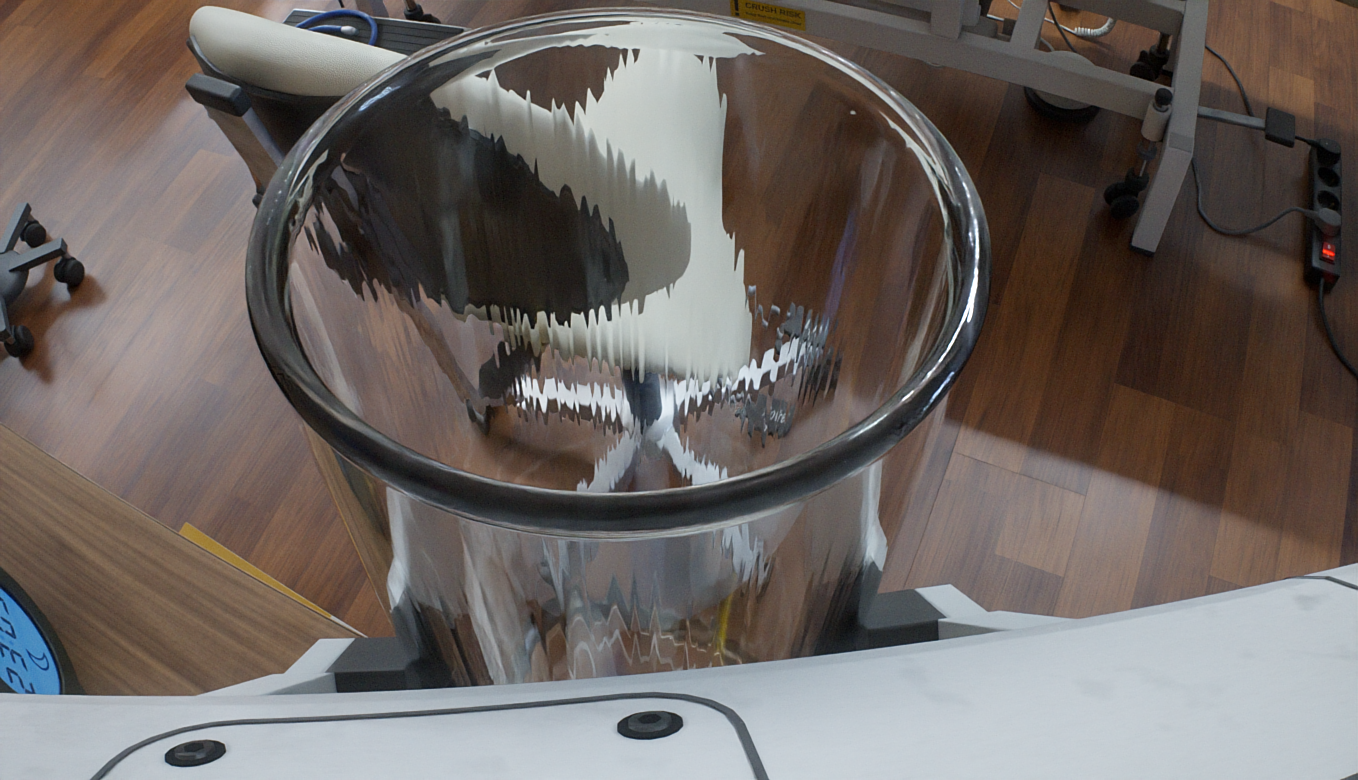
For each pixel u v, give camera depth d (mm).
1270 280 1395
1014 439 1320
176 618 457
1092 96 1383
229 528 1402
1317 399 1280
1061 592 1200
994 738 55
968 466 1309
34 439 1541
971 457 1315
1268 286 1390
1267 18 1707
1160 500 1243
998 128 1619
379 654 112
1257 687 55
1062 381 1356
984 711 59
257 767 58
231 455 1469
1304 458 1238
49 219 1837
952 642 74
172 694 436
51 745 60
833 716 61
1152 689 58
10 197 1903
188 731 64
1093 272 1444
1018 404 1347
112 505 497
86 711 67
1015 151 1588
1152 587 1184
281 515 1403
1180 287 1410
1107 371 1354
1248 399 1298
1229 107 1591
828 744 57
